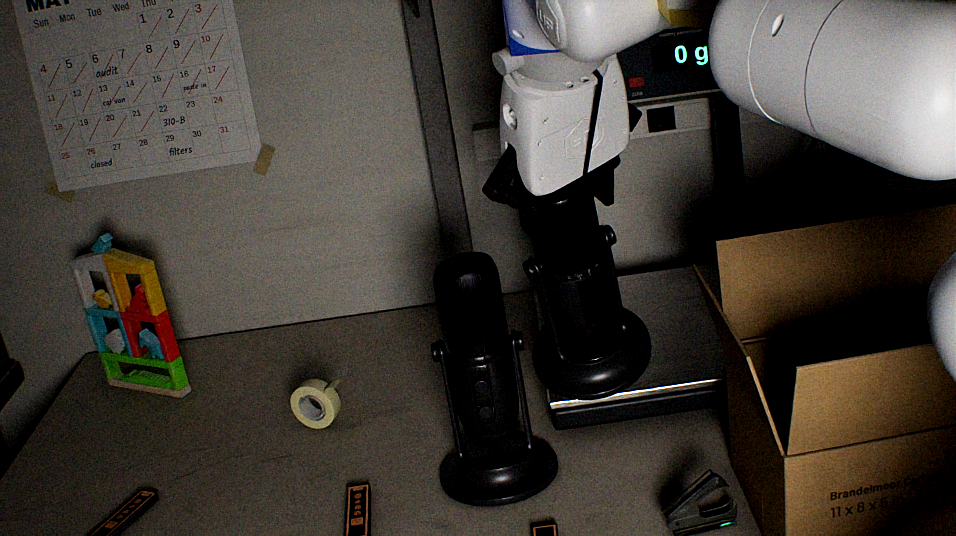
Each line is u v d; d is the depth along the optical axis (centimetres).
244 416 131.1
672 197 149.1
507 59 78.4
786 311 99.5
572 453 112.2
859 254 98.0
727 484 95.3
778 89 53.3
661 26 69.2
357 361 140.4
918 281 98.9
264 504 112.2
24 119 145.0
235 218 150.5
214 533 108.4
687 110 140.6
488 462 107.8
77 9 139.2
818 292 99.0
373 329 148.8
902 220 97.2
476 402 104.6
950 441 82.1
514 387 106.0
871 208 127.6
